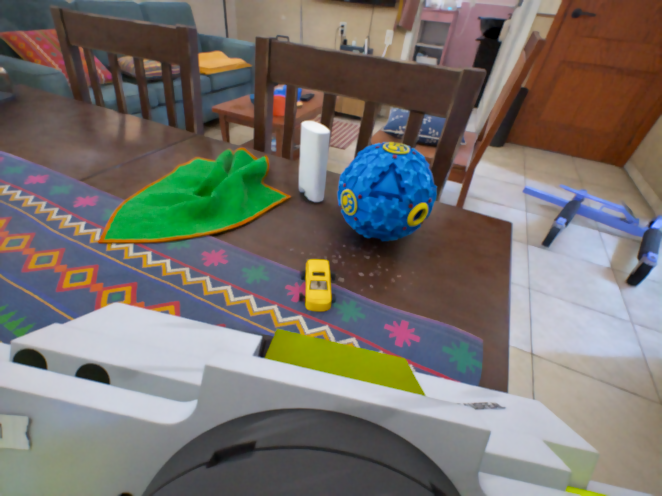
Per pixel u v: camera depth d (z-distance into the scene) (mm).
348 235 421
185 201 417
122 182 485
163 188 474
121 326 77
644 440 990
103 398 52
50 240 368
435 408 51
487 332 312
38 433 50
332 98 604
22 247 356
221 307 310
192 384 60
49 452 51
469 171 1472
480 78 480
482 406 79
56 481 51
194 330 84
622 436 995
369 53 3018
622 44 2417
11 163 500
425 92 525
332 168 2354
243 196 441
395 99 551
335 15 3144
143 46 707
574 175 2578
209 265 353
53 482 51
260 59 626
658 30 2299
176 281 333
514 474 60
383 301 334
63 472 51
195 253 367
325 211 463
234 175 448
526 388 1098
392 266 379
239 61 2774
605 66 2520
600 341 1280
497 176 2454
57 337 64
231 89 2747
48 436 50
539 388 1101
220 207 431
